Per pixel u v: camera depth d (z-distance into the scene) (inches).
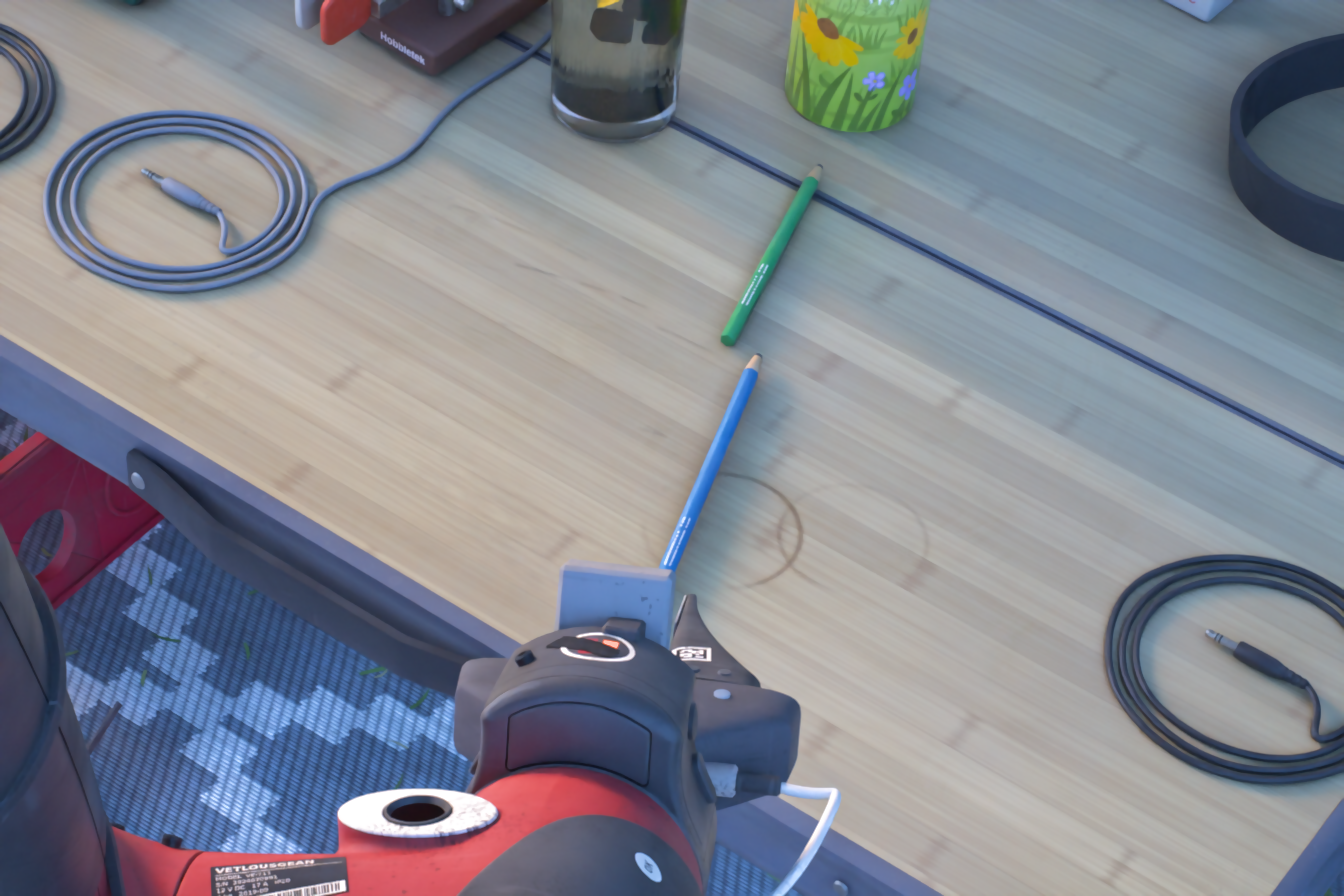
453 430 55.11
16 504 82.14
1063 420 56.07
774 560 53.44
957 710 51.43
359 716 85.76
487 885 36.05
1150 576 53.53
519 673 39.94
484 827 37.60
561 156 60.17
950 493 54.72
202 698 85.96
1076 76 62.62
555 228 58.78
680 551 53.10
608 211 59.18
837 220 59.35
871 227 59.28
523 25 62.78
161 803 83.53
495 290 57.56
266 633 87.60
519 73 61.76
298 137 60.13
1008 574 53.51
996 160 60.76
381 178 59.47
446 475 54.37
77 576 85.25
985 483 54.92
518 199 59.27
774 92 61.79
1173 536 54.31
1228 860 49.65
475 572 52.90
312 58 61.74
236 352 56.12
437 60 61.11
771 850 50.34
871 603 52.90
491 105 61.07
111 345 56.08
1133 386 56.75
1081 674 52.09
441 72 61.66
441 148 60.14
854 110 60.68
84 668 86.42
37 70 60.87
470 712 43.99
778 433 55.48
